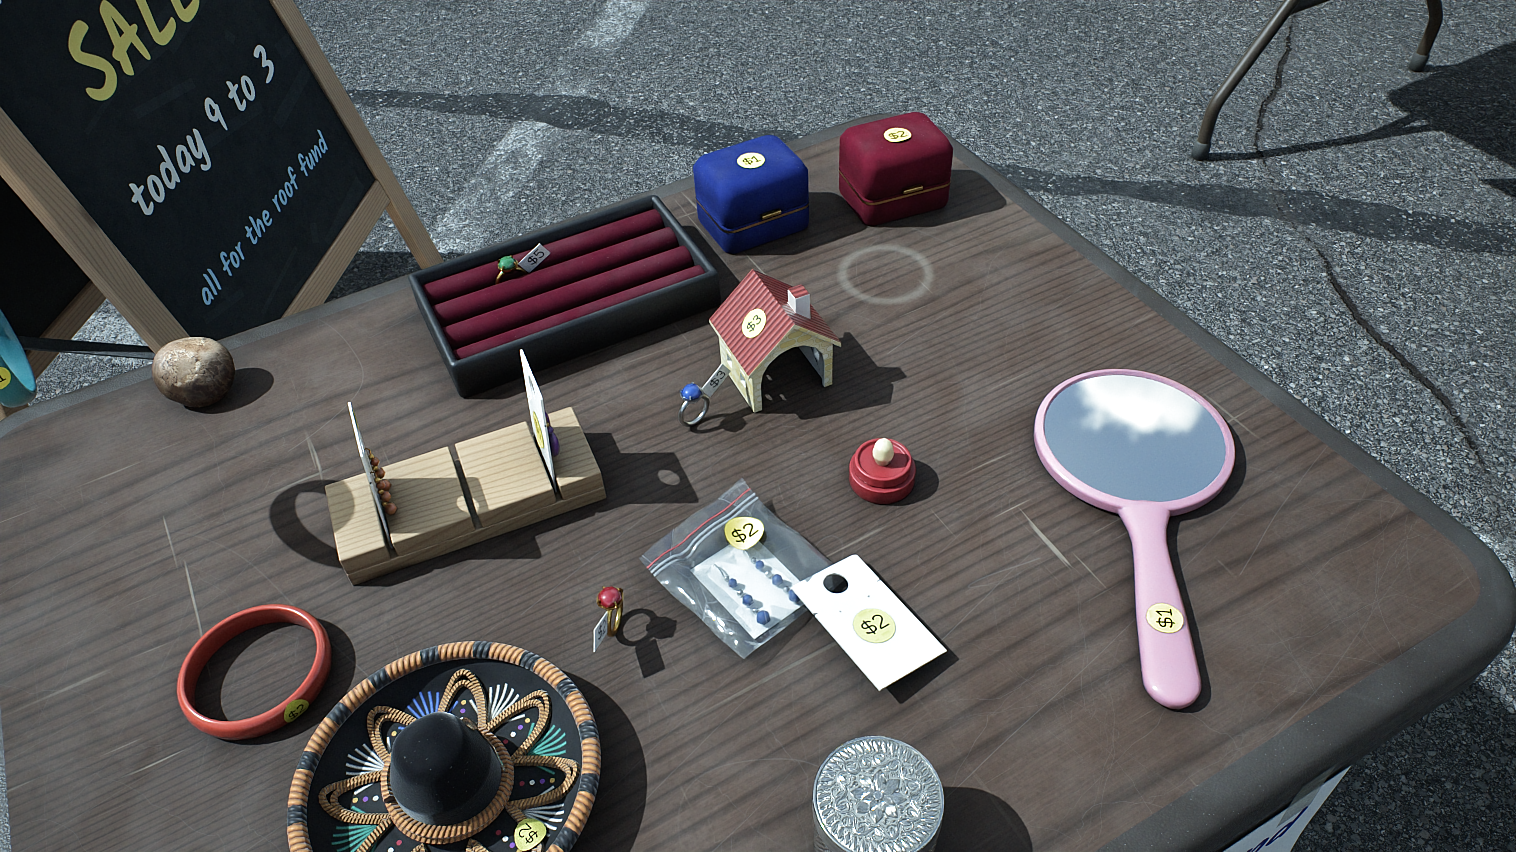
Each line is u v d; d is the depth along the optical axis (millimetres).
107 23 1356
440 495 625
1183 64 2403
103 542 643
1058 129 2247
